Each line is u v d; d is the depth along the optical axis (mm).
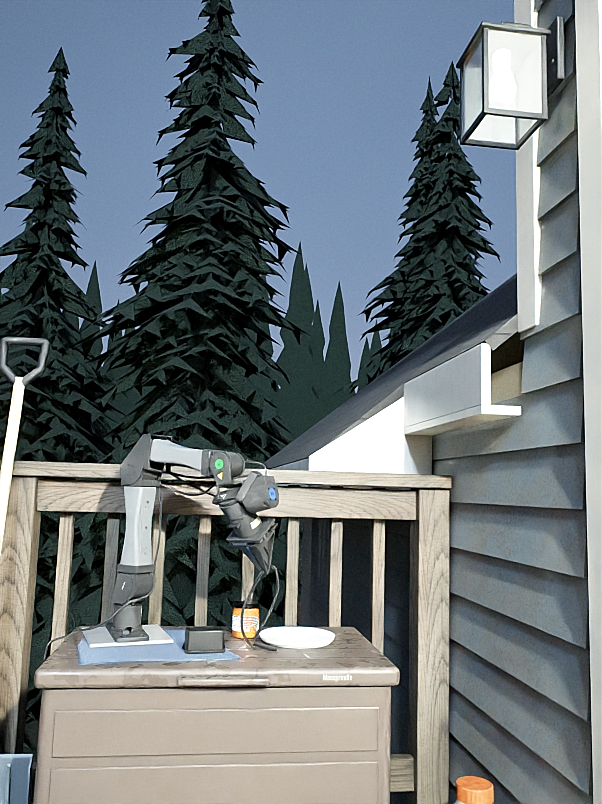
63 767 1327
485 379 1560
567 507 1345
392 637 2509
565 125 1427
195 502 1907
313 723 1396
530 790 1445
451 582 1952
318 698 1407
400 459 2146
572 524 1339
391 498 1984
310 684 1397
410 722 1953
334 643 1634
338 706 1411
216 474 1527
